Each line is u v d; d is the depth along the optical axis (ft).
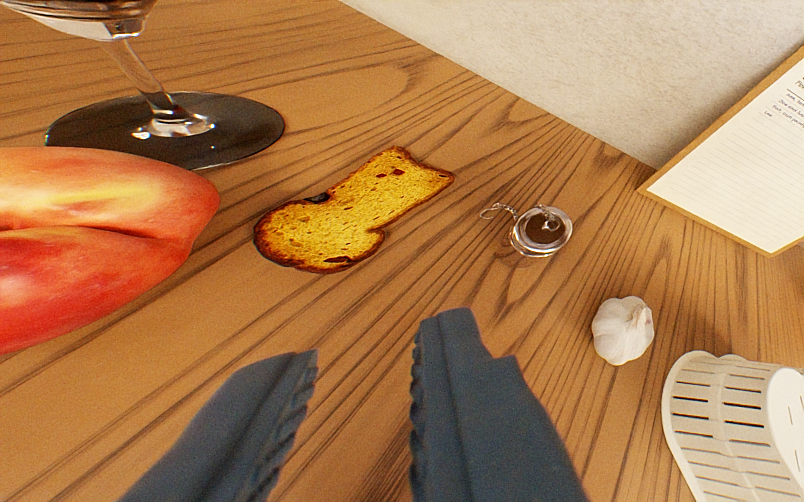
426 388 0.166
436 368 0.182
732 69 0.985
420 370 0.191
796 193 1.113
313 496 0.424
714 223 1.227
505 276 0.737
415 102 0.936
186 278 0.493
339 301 0.564
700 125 1.178
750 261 1.245
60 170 0.368
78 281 0.342
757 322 1.047
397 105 0.898
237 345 0.475
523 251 0.653
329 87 0.829
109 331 0.428
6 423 0.357
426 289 0.642
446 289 0.660
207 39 0.752
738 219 1.205
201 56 0.720
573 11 0.960
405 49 1.060
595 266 0.877
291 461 0.433
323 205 0.627
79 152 0.395
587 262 0.872
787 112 0.947
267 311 0.513
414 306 0.614
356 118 0.810
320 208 0.622
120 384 0.407
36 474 0.347
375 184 0.706
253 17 0.852
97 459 0.369
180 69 0.681
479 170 0.893
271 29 0.856
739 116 0.967
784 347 1.034
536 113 1.183
